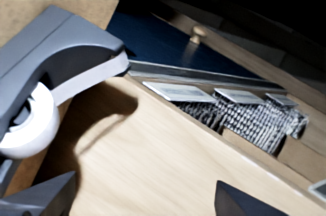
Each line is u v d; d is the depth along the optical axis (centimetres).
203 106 65.7
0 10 40.5
